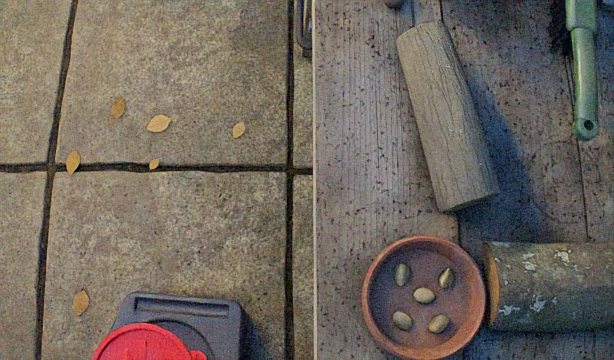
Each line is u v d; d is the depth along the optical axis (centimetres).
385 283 58.4
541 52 66.2
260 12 161.1
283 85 156.1
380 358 57.2
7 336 136.9
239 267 144.2
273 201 148.5
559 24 64.5
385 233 60.2
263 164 150.9
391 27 65.9
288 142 153.6
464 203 56.0
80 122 151.2
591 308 54.1
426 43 58.7
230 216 147.0
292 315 143.1
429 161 58.2
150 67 155.8
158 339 101.8
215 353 122.5
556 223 61.3
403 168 61.9
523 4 67.7
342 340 57.4
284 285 143.8
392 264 58.9
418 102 58.7
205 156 150.4
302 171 151.9
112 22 158.8
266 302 142.4
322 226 60.1
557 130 63.9
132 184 147.9
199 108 153.4
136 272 142.6
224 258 144.5
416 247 58.8
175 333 125.4
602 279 54.1
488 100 64.3
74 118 151.4
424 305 58.0
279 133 152.7
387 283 58.4
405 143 62.6
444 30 59.4
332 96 63.5
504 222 61.0
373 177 61.6
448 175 56.1
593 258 55.7
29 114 151.3
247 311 141.7
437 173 57.2
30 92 152.8
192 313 125.3
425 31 59.0
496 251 56.4
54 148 150.4
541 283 53.9
